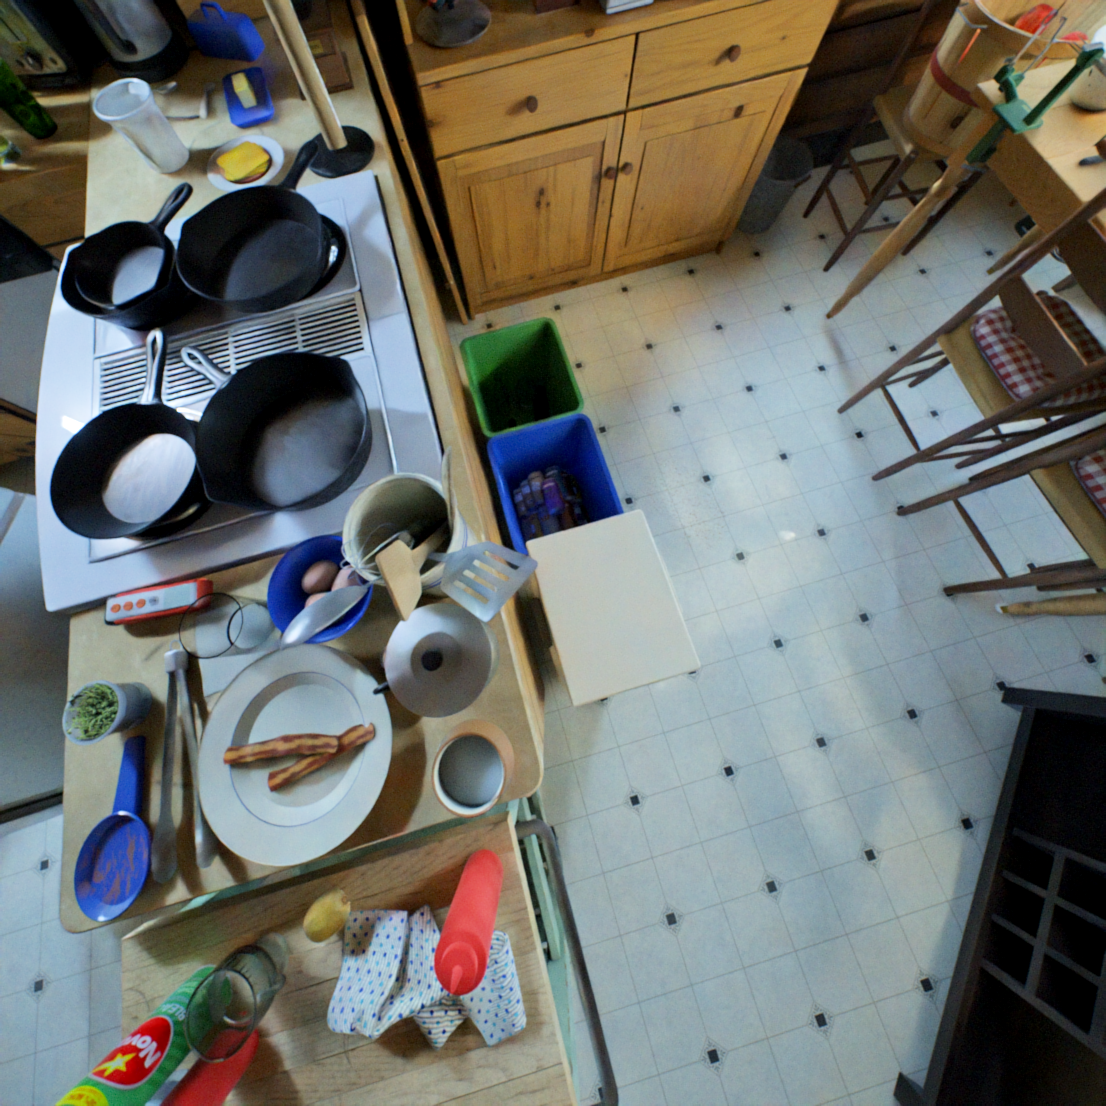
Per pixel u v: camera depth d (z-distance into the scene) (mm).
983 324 1149
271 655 552
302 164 718
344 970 514
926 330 1710
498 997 495
